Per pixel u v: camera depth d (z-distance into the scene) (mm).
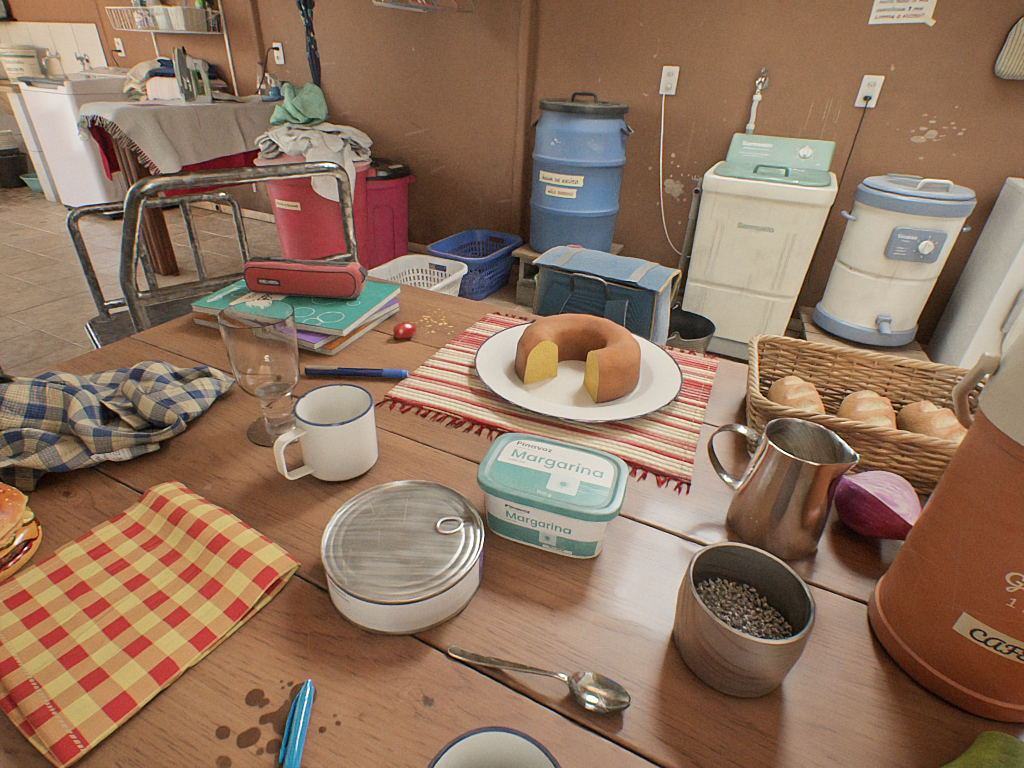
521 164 3110
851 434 578
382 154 3535
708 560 439
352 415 625
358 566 440
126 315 2031
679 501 578
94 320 1984
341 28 3277
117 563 469
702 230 2311
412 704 386
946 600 381
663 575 493
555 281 1149
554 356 762
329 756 355
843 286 2314
